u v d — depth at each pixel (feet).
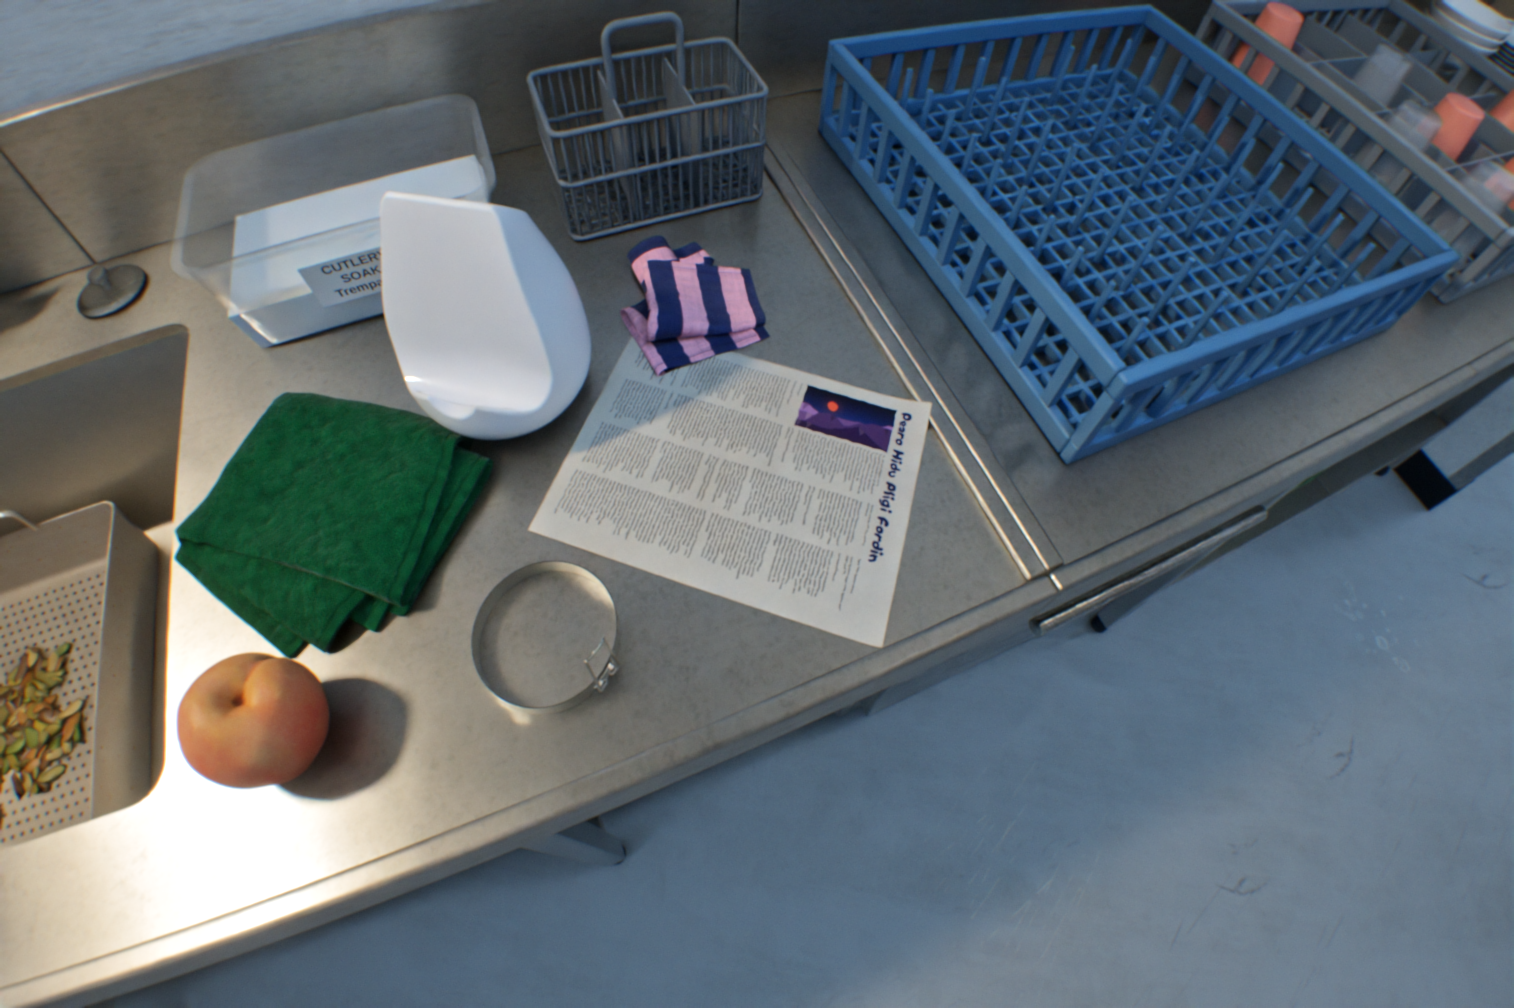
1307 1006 3.473
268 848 1.188
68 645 2.139
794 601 1.501
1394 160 2.482
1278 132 2.587
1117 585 2.411
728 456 1.691
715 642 1.447
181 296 1.919
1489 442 4.755
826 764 4.166
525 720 1.344
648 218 2.162
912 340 1.903
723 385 1.808
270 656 1.212
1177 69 2.516
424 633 1.426
